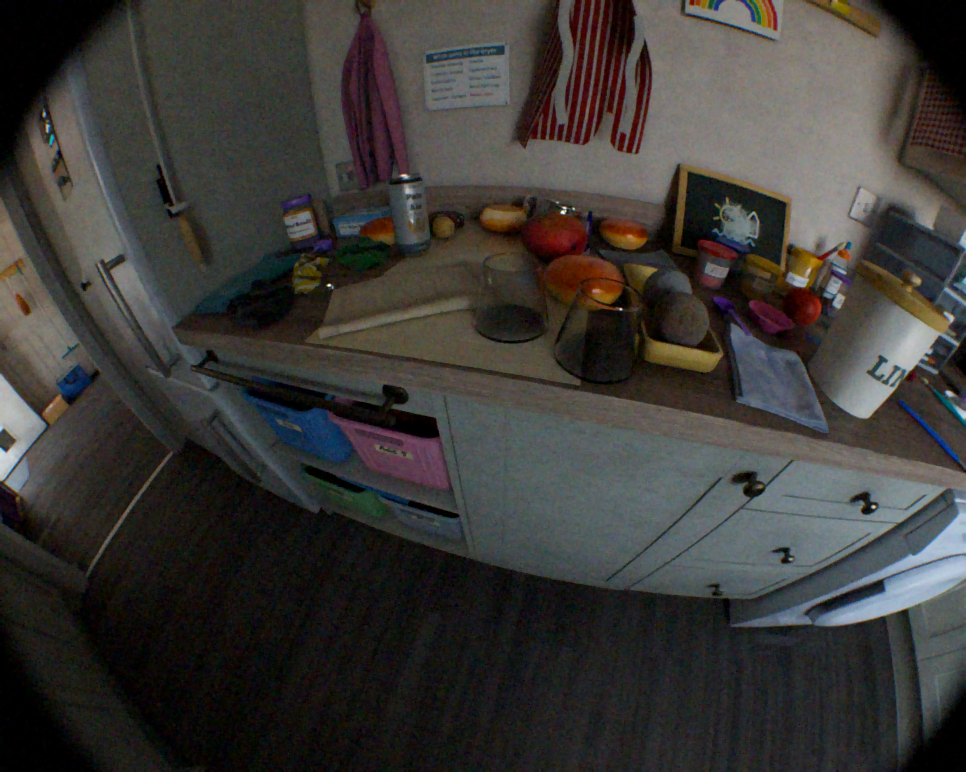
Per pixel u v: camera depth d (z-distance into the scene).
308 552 0.991
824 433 0.237
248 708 0.557
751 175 0.479
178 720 0.438
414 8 0.381
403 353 0.326
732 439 0.270
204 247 0.465
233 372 0.583
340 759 0.508
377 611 0.865
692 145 0.487
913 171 0.249
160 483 1.121
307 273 0.466
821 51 0.210
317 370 0.372
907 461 0.198
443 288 0.427
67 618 0.403
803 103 0.313
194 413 0.772
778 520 0.376
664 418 0.277
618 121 0.502
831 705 0.441
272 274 0.502
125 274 0.366
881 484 0.257
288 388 0.743
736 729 0.508
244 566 0.914
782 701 0.524
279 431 0.676
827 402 0.270
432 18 0.399
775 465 0.300
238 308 0.388
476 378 0.307
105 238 0.304
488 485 0.498
